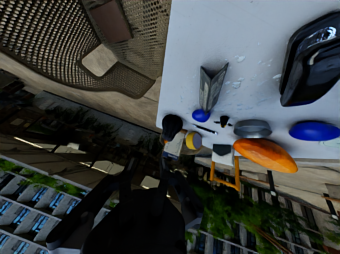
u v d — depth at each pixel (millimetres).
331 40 82
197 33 140
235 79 183
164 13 312
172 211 81
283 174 3063
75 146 4751
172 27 144
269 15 105
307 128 199
